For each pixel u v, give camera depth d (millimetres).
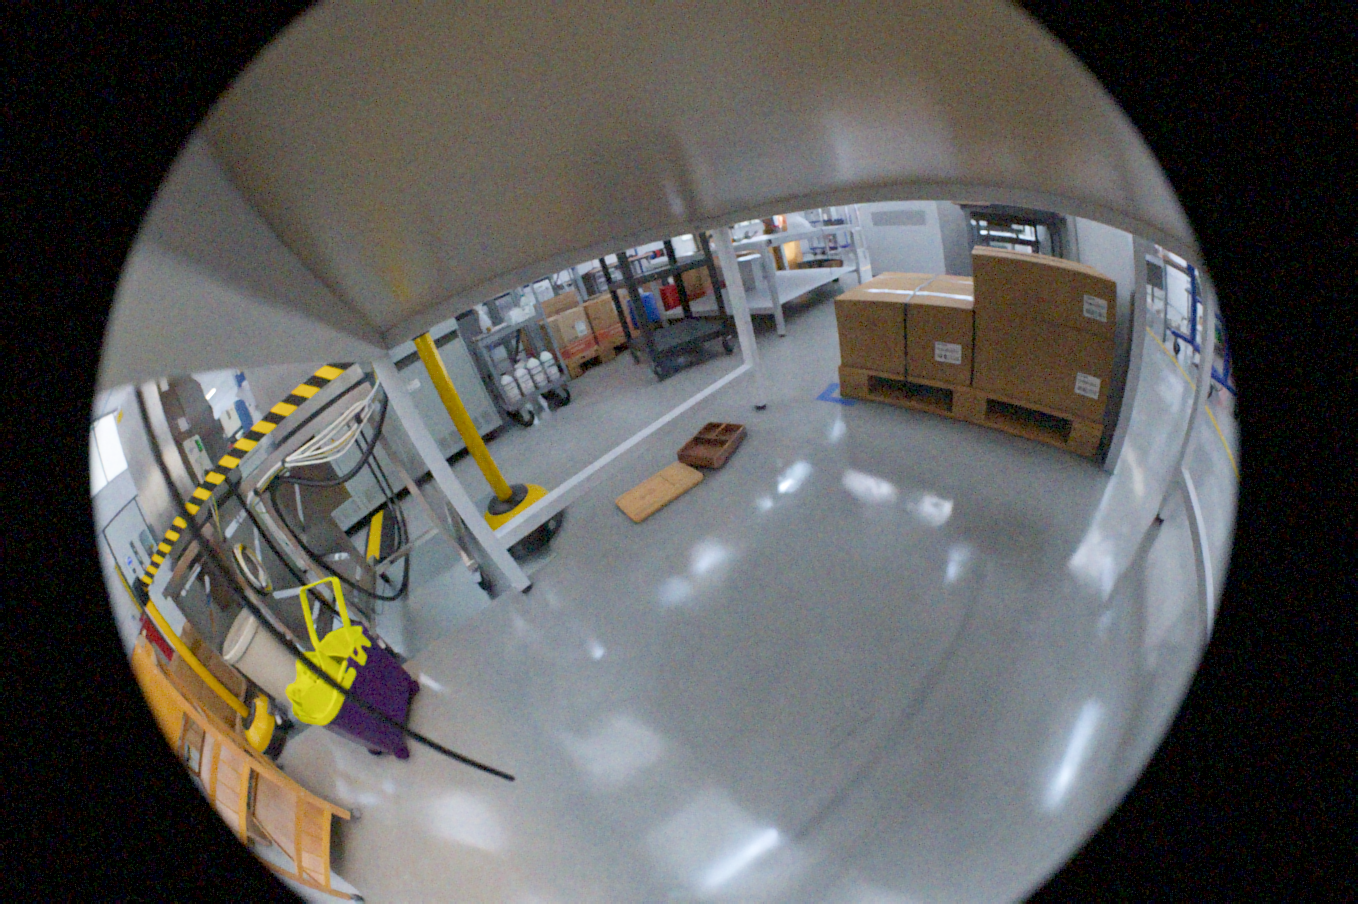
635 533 1156
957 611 576
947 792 278
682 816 424
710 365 2298
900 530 828
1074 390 634
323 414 680
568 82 93
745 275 3048
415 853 293
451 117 83
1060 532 551
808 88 129
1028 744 245
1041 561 535
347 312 246
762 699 602
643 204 506
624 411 2049
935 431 1096
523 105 100
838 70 99
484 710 698
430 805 437
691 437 1463
